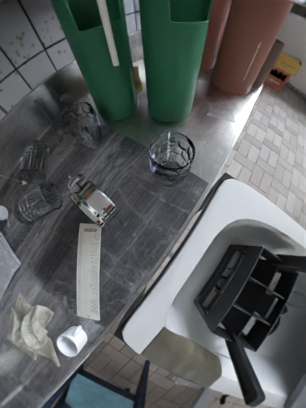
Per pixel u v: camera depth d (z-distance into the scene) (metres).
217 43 0.428
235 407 0.580
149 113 0.459
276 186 1.207
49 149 0.434
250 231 0.467
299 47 1.041
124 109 0.416
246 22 0.227
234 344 0.277
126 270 0.320
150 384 0.732
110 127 0.446
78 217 0.360
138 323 0.305
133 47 0.515
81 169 0.401
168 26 0.169
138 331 0.298
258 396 0.118
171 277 0.340
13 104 0.308
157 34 0.189
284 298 0.314
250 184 1.219
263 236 0.448
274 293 0.323
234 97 0.489
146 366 0.739
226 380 0.234
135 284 0.310
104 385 0.475
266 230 0.403
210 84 0.515
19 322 0.258
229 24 0.269
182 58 0.234
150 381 0.744
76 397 0.421
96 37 0.191
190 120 0.445
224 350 0.372
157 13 0.149
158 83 0.309
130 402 0.426
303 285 0.476
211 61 0.519
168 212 0.357
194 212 0.357
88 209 0.248
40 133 0.456
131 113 0.449
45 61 0.300
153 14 0.152
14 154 0.401
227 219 0.377
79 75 0.432
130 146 0.417
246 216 0.378
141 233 0.345
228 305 0.323
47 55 0.291
